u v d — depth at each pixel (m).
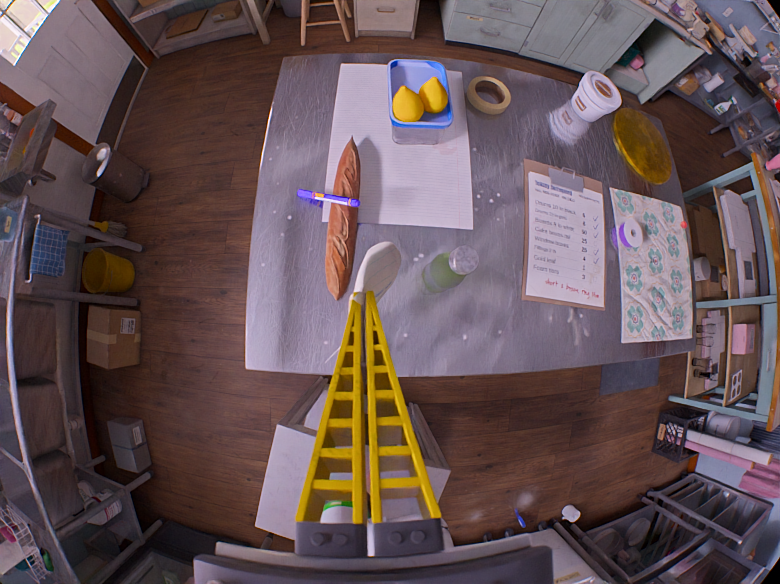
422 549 0.074
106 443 1.348
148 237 1.481
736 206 1.044
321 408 1.282
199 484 1.357
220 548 0.077
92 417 1.341
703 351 1.317
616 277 0.597
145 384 1.403
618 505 1.386
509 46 1.494
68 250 1.235
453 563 0.077
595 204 0.608
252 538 1.333
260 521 0.702
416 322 0.578
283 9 1.603
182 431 1.386
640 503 1.384
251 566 0.064
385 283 0.209
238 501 1.357
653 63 1.380
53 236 0.720
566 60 1.490
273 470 0.721
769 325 0.718
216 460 1.378
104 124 1.354
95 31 0.944
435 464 0.761
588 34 1.199
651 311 0.592
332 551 0.074
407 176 0.603
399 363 0.570
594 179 0.619
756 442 0.819
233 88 1.581
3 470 0.503
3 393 0.642
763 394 0.689
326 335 0.572
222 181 1.519
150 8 1.122
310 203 0.594
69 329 1.248
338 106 0.616
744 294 0.991
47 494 0.557
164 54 1.614
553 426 1.439
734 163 1.707
